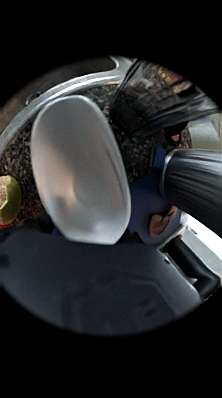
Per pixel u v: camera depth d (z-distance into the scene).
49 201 0.061
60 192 0.089
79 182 0.107
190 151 0.079
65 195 0.100
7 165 0.066
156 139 0.111
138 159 0.120
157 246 0.267
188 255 0.183
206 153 0.054
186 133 0.114
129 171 0.125
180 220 0.248
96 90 0.058
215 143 0.369
